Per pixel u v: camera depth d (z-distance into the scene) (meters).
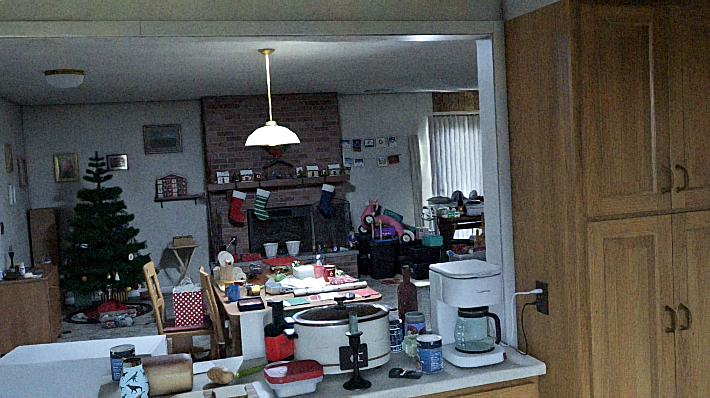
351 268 8.786
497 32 2.579
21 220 7.660
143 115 8.588
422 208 9.493
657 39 2.277
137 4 2.207
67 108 8.325
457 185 9.800
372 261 8.811
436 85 8.792
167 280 8.777
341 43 4.858
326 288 4.512
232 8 2.296
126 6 2.198
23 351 3.498
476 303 2.354
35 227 8.007
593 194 2.234
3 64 4.913
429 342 2.337
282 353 2.533
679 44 2.305
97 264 7.485
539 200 2.448
